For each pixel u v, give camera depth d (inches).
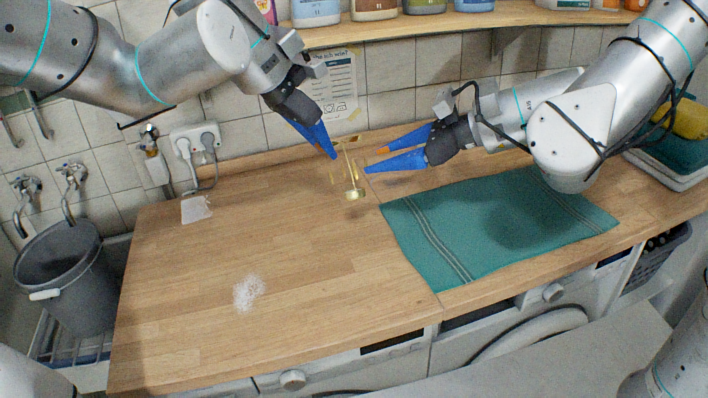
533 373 25.33
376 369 32.27
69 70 13.53
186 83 17.80
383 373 33.02
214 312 28.05
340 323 26.94
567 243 31.55
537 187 38.44
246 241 34.53
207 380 24.04
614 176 39.51
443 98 24.43
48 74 12.87
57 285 31.41
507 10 37.39
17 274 32.09
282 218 36.98
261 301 28.85
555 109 17.50
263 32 20.98
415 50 43.63
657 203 35.16
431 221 35.19
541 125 17.89
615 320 27.97
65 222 38.76
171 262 32.62
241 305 28.57
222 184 42.46
